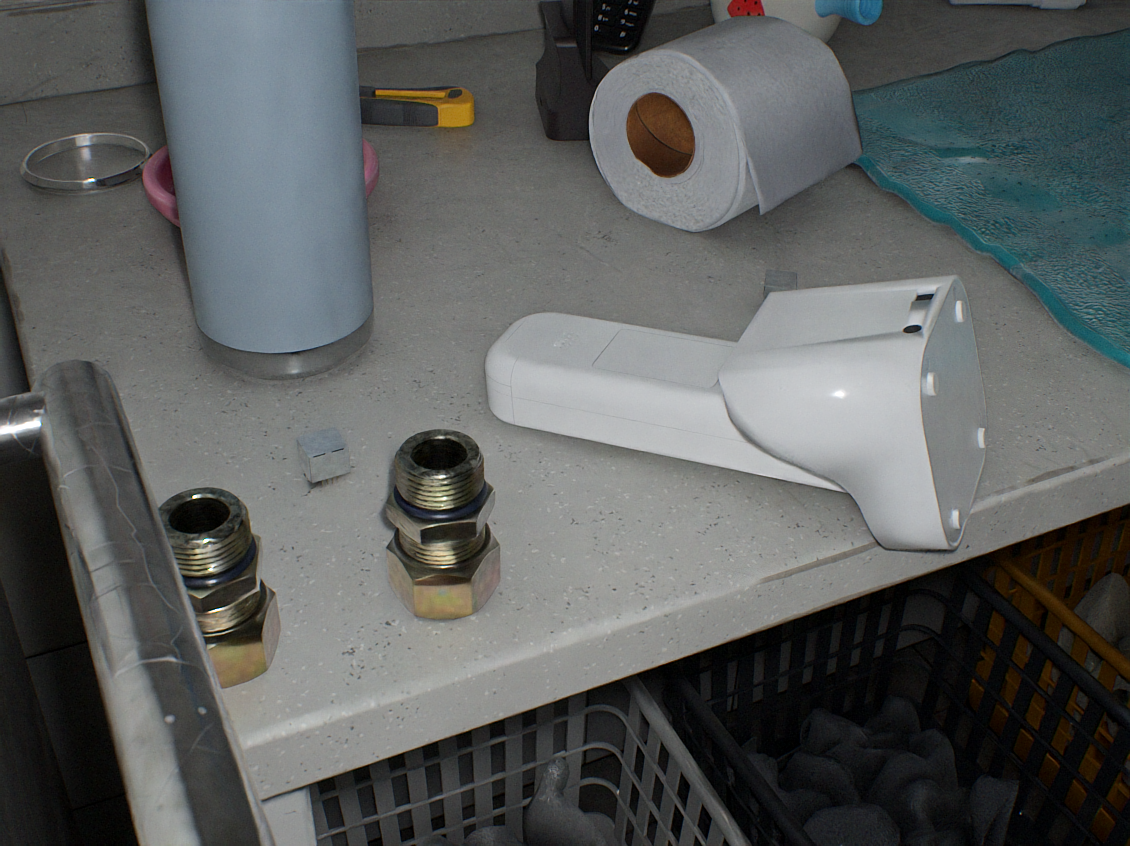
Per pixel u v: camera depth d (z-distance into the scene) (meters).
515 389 0.534
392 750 0.439
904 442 0.447
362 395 0.566
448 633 0.448
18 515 1.014
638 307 0.633
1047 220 0.709
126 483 0.242
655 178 0.697
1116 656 1.311
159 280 0.647
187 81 0.491
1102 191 0.736
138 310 0.622
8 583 1.043
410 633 0.447
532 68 0.901
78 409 0.260
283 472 0.520
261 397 0.564
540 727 1.299
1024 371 0.592
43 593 1.063
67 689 1.126
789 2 0.900
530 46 0.939
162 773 0.186
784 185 0.671
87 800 1.206
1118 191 0.740
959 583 1.434
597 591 0.466
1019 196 0.733
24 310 0.621
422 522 0.430
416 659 0.437
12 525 1.017
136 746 0.192
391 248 0.679
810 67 0.686
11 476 0.993
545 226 0.703
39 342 0.597
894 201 0.737
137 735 0.193
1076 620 1.353
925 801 1.365
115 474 0.243
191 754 0.188
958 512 0.474
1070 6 1.029
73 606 1.083
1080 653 1.365
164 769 0.187
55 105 0.833
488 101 0.850
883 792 1.378
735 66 0.659
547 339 0.546
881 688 1.529
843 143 0.704
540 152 0.783
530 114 0.833
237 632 0.415
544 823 1.276
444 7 0.925
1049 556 1.548
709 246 0.687
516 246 0.683
